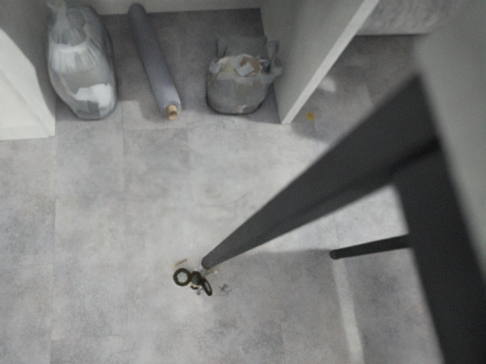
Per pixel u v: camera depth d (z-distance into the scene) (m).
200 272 0.789
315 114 0.914
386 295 0.778
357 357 0.739
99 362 0.732
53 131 0.877
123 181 0.853
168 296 0.773
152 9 0.997
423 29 0.946
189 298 0.772
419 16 0.899
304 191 0.178
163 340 0.746
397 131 0.105
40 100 0.796
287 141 0.890
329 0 0.609
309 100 0.926
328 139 0.892
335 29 0.595
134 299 0.770
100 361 0.732
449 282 0.094
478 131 0.075
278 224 0.225
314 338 0.750
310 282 0.785
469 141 0.077
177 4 0.985
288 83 0.827
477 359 0.087
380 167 0.115
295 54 0.774
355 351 0.743
